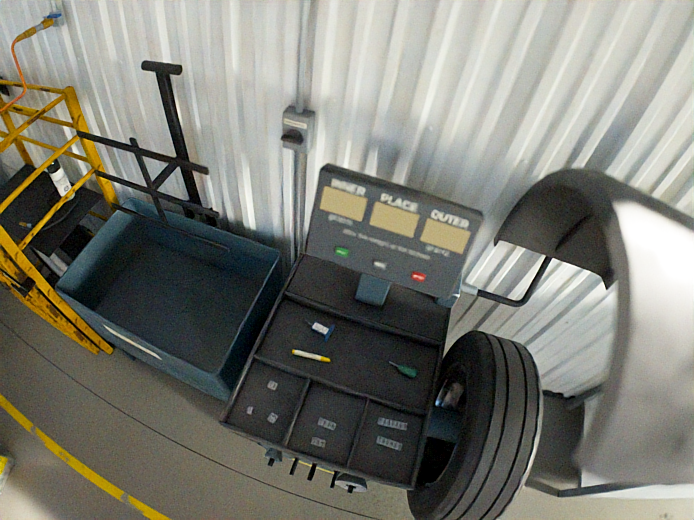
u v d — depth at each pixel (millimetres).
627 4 501
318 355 992
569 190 758
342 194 822
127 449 1315
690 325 311
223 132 1082
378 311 1081
